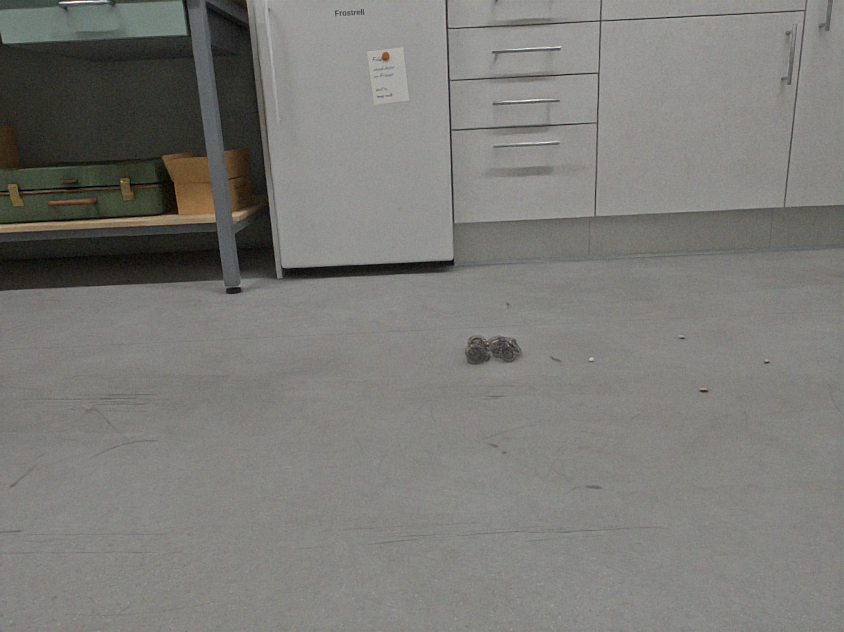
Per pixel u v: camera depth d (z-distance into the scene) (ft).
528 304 5.664
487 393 3.901
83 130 8.461
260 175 8.637
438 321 5.316
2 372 4.646
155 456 3.342
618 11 6.356
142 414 3.845
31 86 8.306
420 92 6.413
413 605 2.234
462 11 6.347
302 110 6.452
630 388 3.873
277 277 7.058
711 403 3.628
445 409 3.715
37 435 3.641
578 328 4.979
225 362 4.627
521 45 6.437
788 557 2.379
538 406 3.695
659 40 6.433
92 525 2.780
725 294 5.674
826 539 2.465
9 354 5.024
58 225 6.672
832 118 6.651
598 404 3.684
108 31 5.799
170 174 6.830
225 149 8.540
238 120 8.440
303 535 2.643
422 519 2.710
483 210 6.888
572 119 6.636
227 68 8.262
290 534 2.653
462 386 4.019
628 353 4.424
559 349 4.561
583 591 2.260
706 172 6.794
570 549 2.480
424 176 6.640
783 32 6.420
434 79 6.380
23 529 2.776
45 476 3.199
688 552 2.431
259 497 2.928
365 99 6.428
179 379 4.354
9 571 2.511
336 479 3.044
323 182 6.650
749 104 6.607
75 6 5.741
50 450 3.460
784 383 3.838
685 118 6.641
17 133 8.466
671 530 2.562
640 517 2.652
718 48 6.457
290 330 5.272
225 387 4.183
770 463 3.000
